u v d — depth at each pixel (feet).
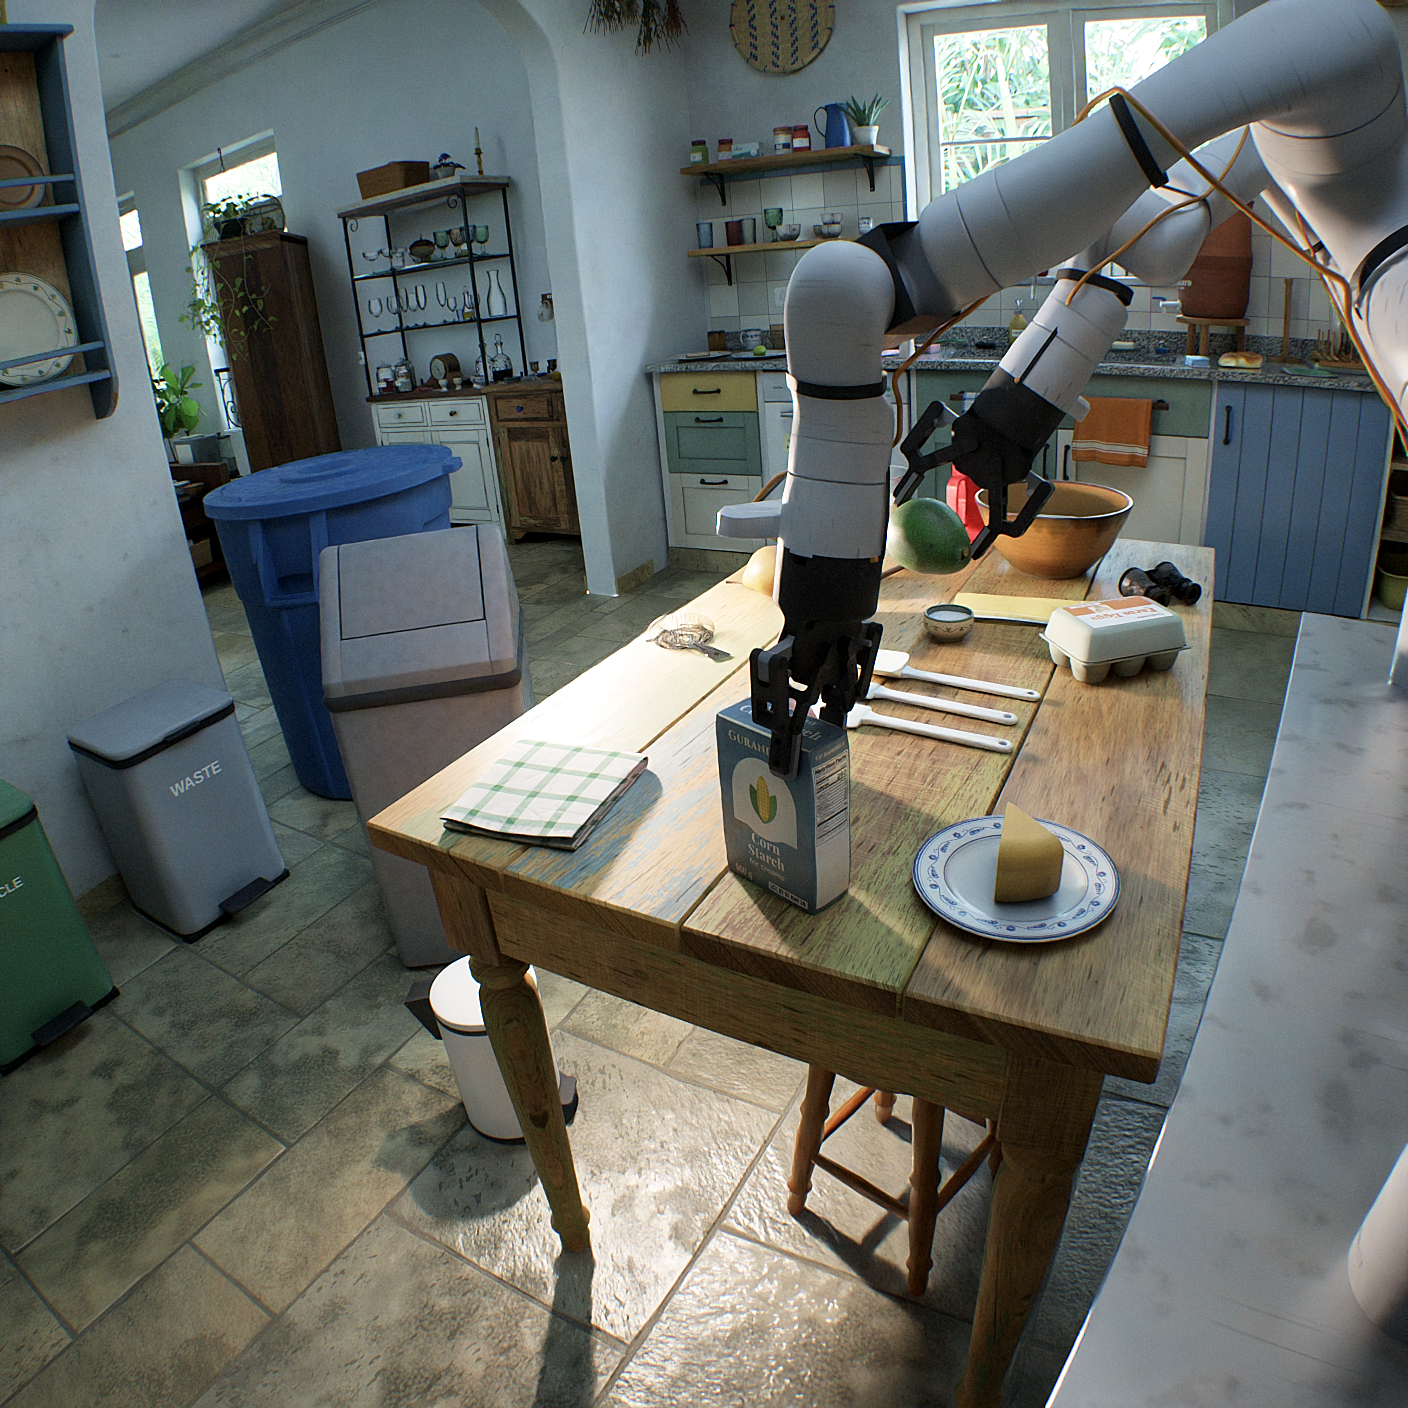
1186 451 9.477
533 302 15.230
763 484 12.419
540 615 12.302
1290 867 2.349
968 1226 3.959
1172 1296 1.332
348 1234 4.133
